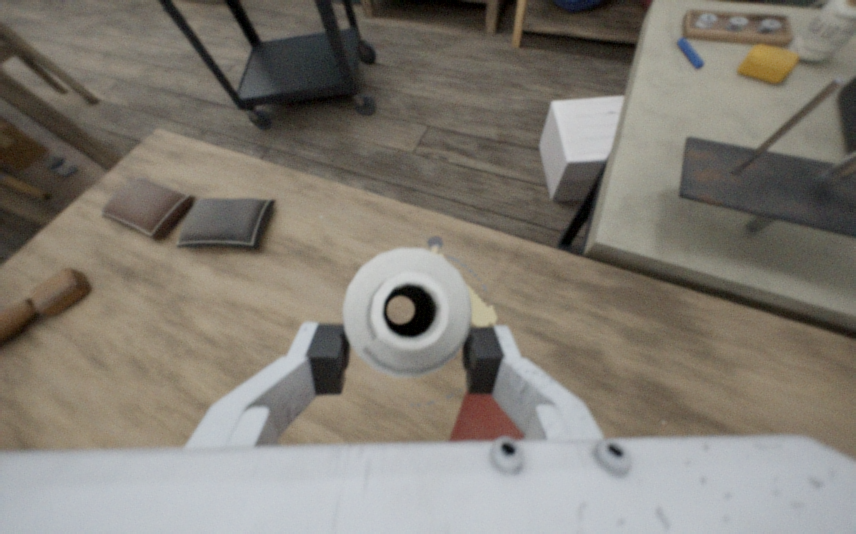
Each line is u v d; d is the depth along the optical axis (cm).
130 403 32.0
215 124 180.3
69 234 43.9
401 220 39.4
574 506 5.0
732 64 46.8
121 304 37.7
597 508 5.0
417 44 198.6
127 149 177.5
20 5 296.6
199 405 31.2
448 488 5.1
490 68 179.4
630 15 169.5
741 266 32.4
